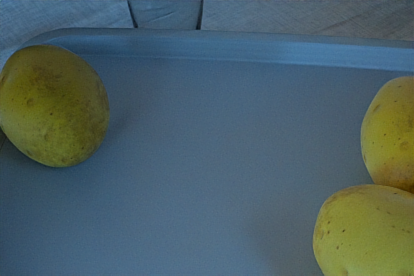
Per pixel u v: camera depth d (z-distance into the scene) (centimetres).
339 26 89.9
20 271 52.5
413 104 52.4
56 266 52.7
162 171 57.5
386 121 52.4
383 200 47.9
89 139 54.6
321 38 63.8
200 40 64.0
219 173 57.3
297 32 89.3
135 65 64.3
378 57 63.4
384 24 90.1
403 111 52.3
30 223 54.8
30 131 53.9
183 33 64.4
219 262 52.8
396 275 46.1
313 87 62.5
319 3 92.4
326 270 48.9
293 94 62.0
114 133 59.8
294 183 56.7
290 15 91.1
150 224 54.7
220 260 52.9
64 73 55.0
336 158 58.1
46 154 54.6
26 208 55.6
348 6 92.1
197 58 64.6
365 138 53.5
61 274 52.3
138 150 58.7
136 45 64.5
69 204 55.8
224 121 60.4
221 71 63.7
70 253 53.3
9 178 57.3
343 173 57.2
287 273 52.2
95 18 91.1
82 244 53.7
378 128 52.6
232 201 55.8
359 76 63.2
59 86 54.1
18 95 54.4
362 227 47.3
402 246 46.3
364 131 53.8
